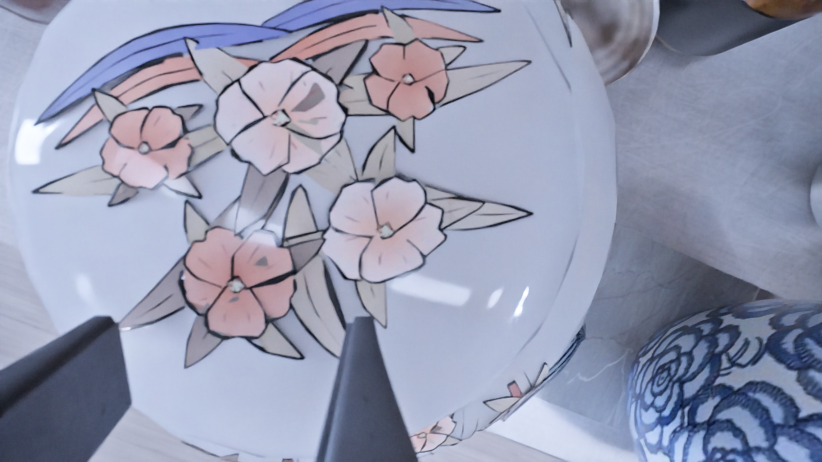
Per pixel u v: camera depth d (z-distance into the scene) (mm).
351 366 76
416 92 102
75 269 105
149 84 99
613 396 416
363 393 70
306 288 102
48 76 104
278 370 107
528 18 113
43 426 73
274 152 99
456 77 105
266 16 101
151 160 99
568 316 178
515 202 109
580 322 184
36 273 107
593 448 421
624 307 411
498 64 107
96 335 87
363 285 103
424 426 118
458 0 106
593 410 415
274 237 100
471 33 107
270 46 101
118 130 100
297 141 99
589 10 285
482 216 107
